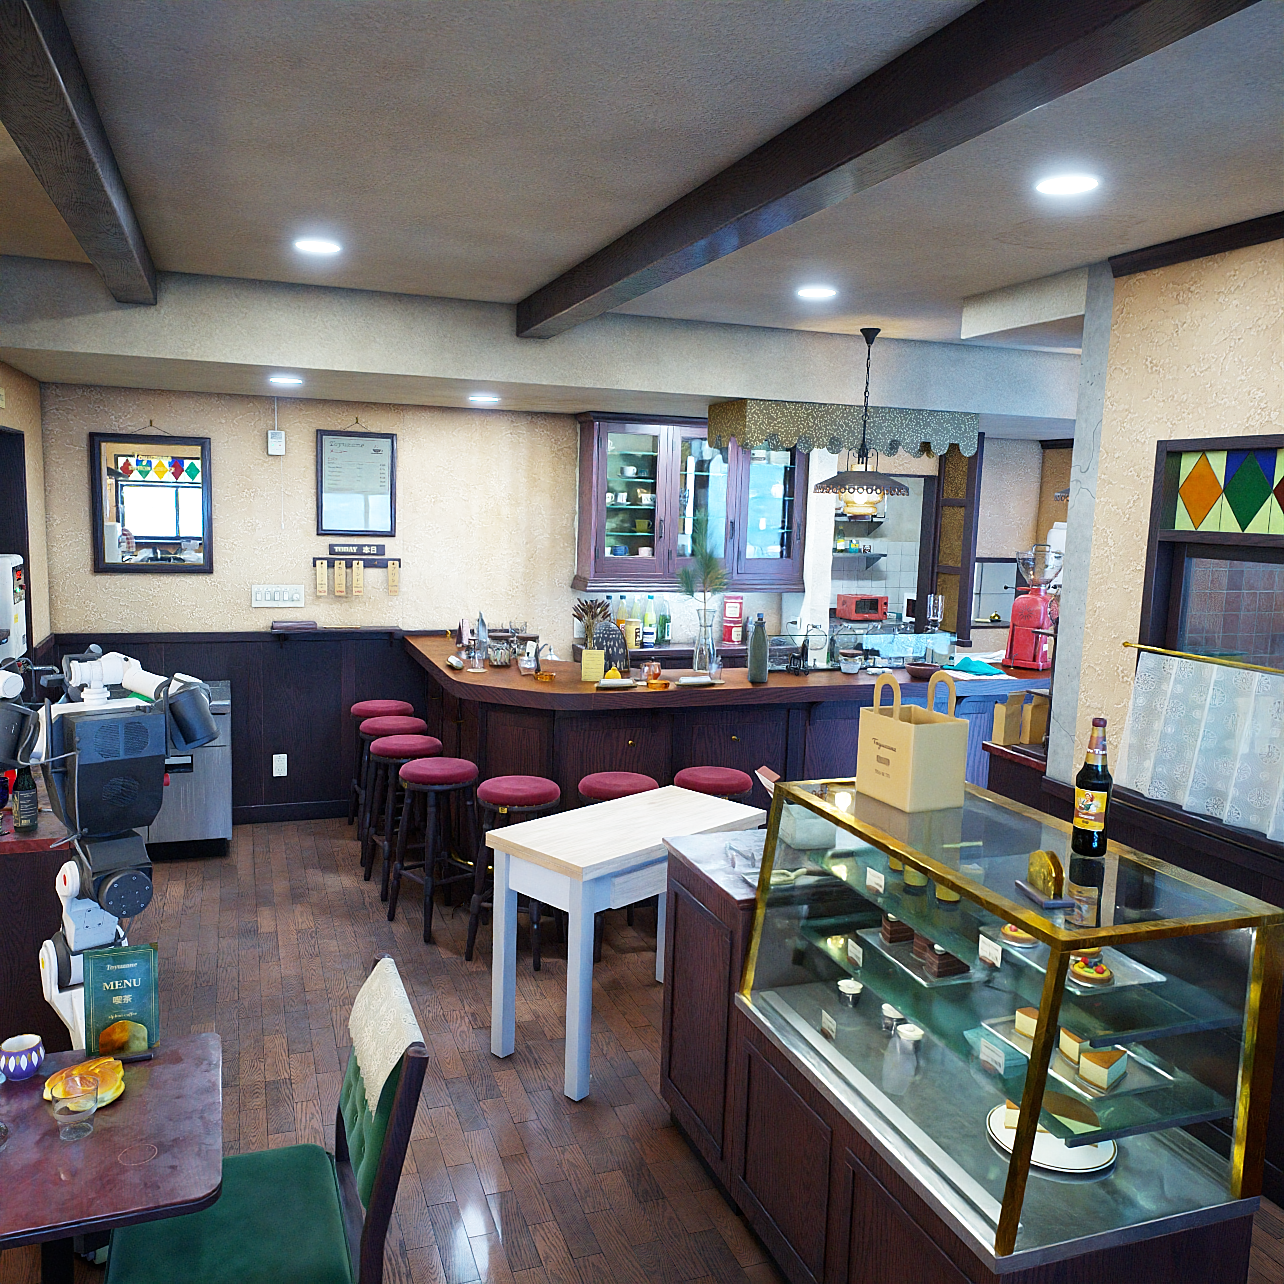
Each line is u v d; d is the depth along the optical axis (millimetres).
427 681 6214
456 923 4708
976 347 5390
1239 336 3051
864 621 9824
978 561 7390
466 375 4576
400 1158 2037
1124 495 3447
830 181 2261
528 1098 3365
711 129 2369
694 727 4929
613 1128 3220
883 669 5274
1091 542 3581
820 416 5187
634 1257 2682
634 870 3443
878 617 9860
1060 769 3731
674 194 2879
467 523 6206
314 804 6110
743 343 4974
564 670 5079
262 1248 2079
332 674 6056
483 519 6234
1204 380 3161
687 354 4891
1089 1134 1854
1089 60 1626
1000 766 4066
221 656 5849
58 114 2025
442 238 3461
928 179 2685
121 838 2711
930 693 2626
